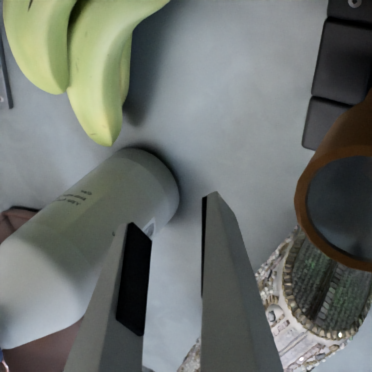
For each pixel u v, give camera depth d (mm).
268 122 332
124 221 344
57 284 296
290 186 350
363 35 214
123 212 346
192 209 407
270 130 335
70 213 326
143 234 150
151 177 376
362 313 283
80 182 362
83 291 309
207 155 371
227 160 365
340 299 281
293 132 327
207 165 376
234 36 312
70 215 325
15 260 297
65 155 449
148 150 397
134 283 137
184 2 316
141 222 357
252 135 344
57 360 449
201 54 330
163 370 559
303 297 272
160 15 329
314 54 294
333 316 271
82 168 447
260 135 340
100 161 431
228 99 338
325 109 240
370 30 212
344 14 213
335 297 280
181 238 432
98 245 322
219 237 124
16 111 450
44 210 335
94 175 366
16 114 452
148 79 361
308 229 146
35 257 297
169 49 340
